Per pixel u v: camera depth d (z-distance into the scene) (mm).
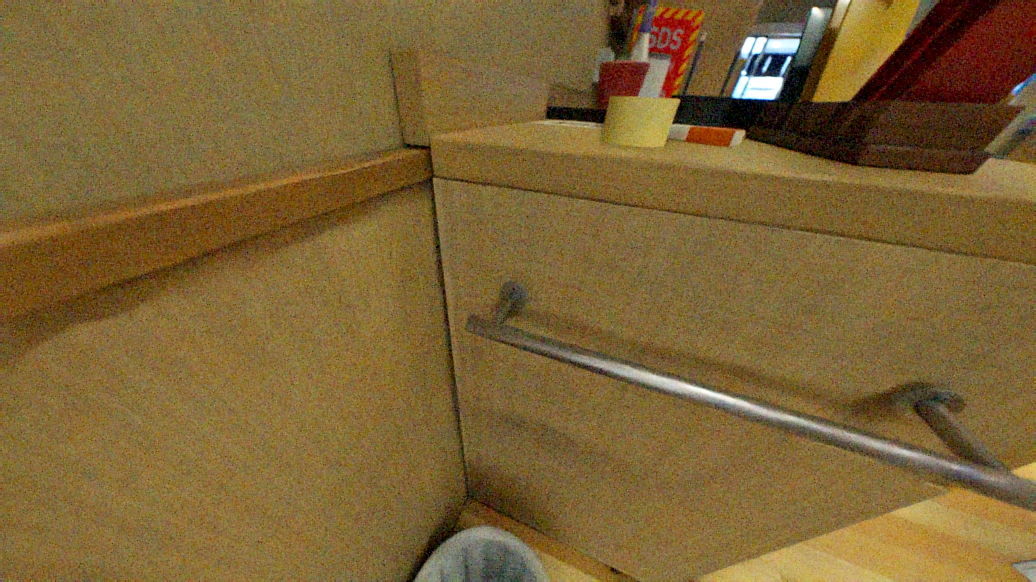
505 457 497
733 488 314
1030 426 174
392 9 186
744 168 157
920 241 146
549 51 477
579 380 307
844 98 234
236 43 122
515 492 578
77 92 91
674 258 197
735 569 682
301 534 212
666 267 203
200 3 109
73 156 93
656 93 950
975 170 163
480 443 503
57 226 82
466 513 751
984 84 152
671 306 218
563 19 499
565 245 222
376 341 233
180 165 116
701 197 171
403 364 281
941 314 160
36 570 98
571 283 240
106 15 92
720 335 217
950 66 150
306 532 217
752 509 322
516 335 210
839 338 187
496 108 303
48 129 88
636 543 496
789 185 153
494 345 328
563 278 241
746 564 690
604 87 602
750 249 177
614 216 196
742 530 353
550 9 432
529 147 192
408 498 382
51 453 94
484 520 740
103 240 89
